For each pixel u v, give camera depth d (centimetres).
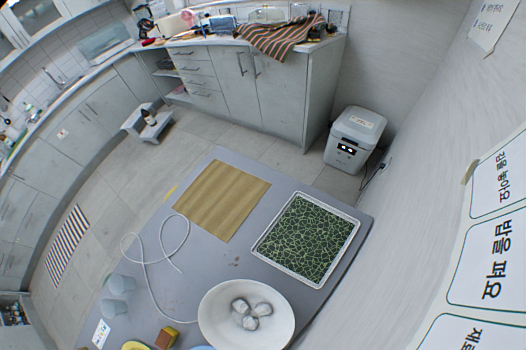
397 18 47.1
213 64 88.6
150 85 142.4
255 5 68.0
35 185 84.8
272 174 59.4
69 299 90.8
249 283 41.7
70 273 101.0
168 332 37.3
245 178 58.9
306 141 122.6
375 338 16.7
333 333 27.3
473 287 9.5
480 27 16.4
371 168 130.3
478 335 6.1
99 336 36.5
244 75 88.5
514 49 7.9
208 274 47.4
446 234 17.6
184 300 44.3
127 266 48.1
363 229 51.0
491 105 15.2
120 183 135.4
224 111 133.9
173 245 51.0
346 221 51.6
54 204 109.7
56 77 75.4
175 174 135.0
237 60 79.3
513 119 10.5
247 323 39.6
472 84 22.0
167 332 37.1
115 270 47.4
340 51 76.9
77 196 133.6
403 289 19.4
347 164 117.8
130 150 151.3
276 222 52.5
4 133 49.0
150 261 48.9
